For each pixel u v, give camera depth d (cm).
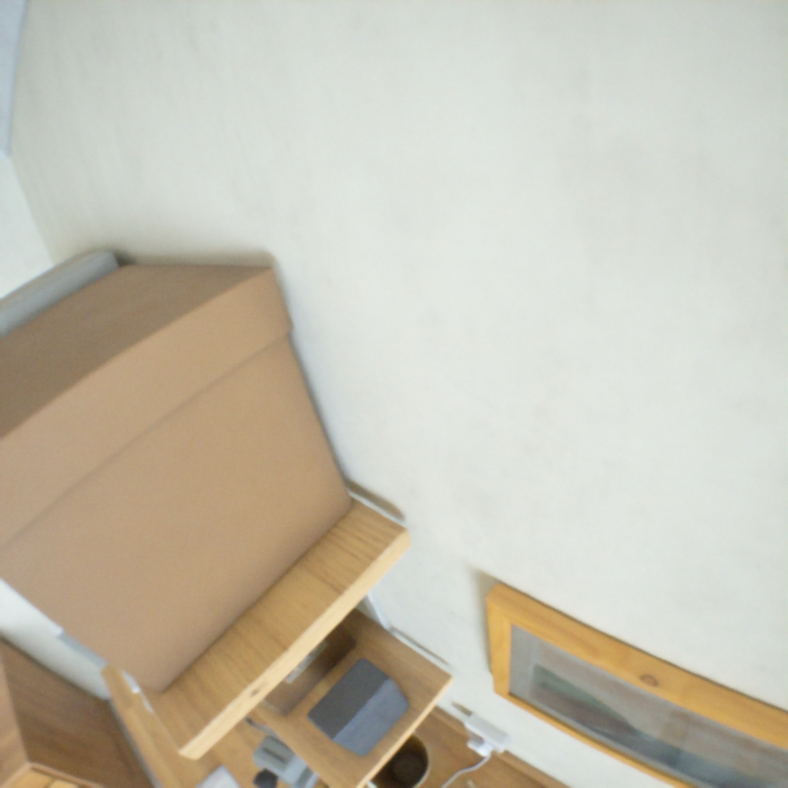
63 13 23.6
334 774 44.3
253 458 25.3
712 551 15.9
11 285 105.6
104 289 31.3
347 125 15.7
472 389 20.5
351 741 41.1
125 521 19.3
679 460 14.9
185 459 21.6
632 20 7.6
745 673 18.1
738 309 10.5
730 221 9.3
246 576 27.1
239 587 26.8
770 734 16.4
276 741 79.6
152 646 21.9
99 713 149.7
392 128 14.5
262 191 21.8
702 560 16.6
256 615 27.6
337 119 15.7
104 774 110.0
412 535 35.5
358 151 16.2
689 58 7.4
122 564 19.6
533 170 12.4
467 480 25.3
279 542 28.8
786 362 10.2
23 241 104.2
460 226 15.5
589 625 25.9
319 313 25.2
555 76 9.9
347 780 43.5
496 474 23.1
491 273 16.0
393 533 31.7
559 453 19.1
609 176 10.9
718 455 13.6
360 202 17.9
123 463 18.7
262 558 27.9
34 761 81.0
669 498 16.2
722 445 13.2
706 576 16.8
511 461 21.7
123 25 19.8
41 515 15.6
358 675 44.0
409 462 28.5
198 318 19.8
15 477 14.1
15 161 83.8
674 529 16.8
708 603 17.6
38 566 15.7
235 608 26.9
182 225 30.7
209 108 20.2
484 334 18.0
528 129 11.6
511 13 9.3
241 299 21.4
